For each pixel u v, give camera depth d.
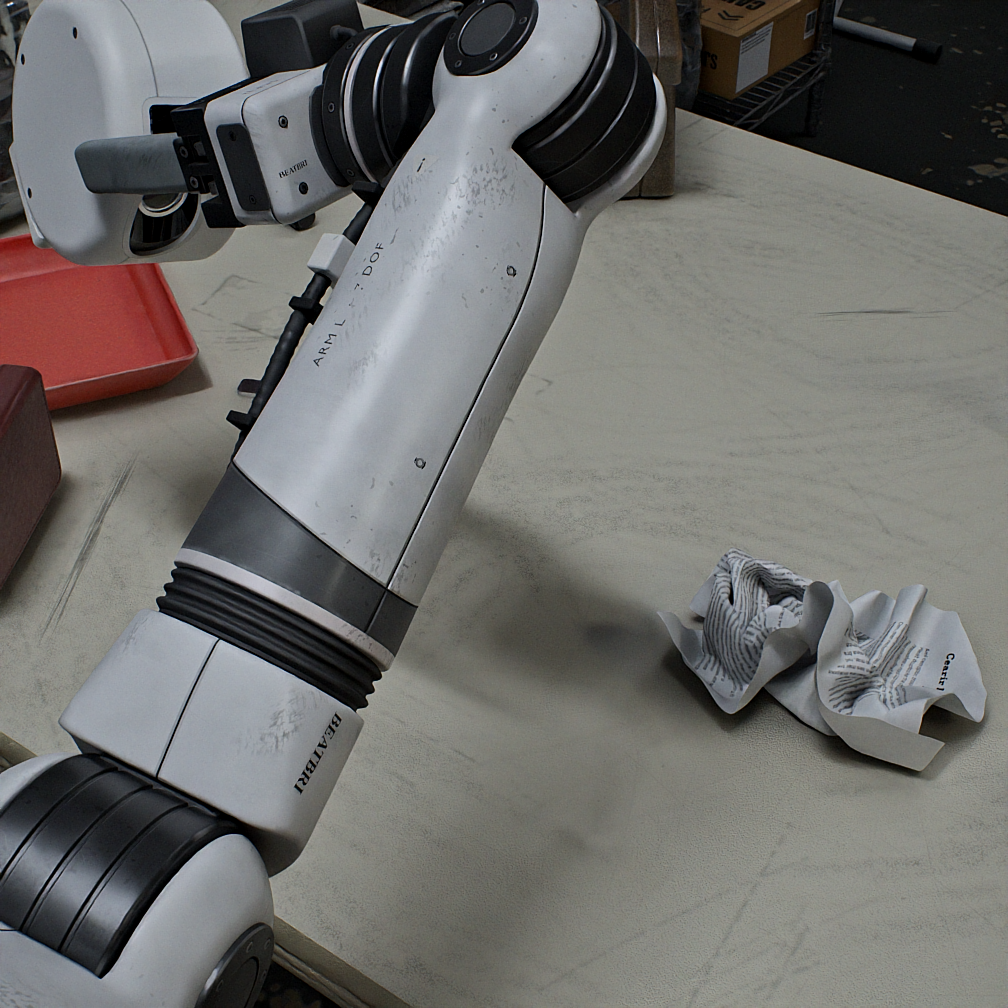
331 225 1.192
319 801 0.510
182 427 1.013
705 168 1.256
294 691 0.498
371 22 1.448
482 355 0.534
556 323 1.099
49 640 0.875
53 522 0.946
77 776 0.486
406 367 0.524
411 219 0.539
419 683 0.852
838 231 1.188
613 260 1.158
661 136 0.580
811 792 0.799
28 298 1.104
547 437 1.007
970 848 0.774
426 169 0.545
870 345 1.081
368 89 0.597
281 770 0.494
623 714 0.837
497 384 0.542
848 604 0.810
